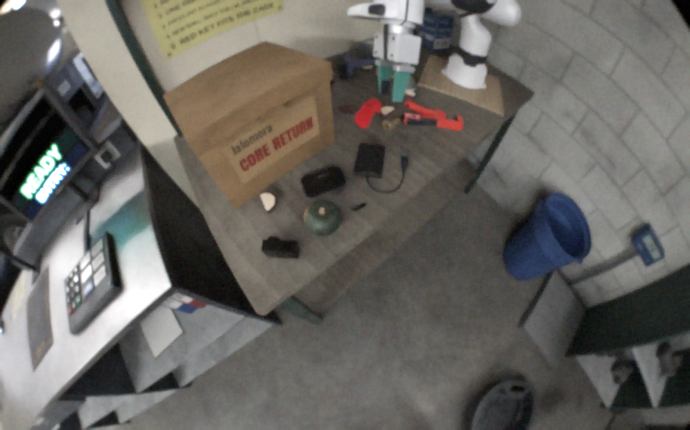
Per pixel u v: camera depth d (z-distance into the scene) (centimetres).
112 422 69.9
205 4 41.4
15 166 19.9
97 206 50.4
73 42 208.0
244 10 50.5
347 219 49.4
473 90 70.6
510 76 81.9
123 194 51.1
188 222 80.5
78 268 38.1
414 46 31.9
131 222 46.4
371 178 53.9
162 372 69.5
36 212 32.0
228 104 34.9
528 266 109.3
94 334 32.8
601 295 93.2
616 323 67.1
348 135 60.7
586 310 106.4
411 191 51.9
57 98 23.9
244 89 36.8
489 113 65.8
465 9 24.9
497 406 91.0
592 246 92.0
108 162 55.4
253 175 48.5
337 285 110.6
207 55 55.6
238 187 47.7
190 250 65.2
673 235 33.4
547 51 61.9
